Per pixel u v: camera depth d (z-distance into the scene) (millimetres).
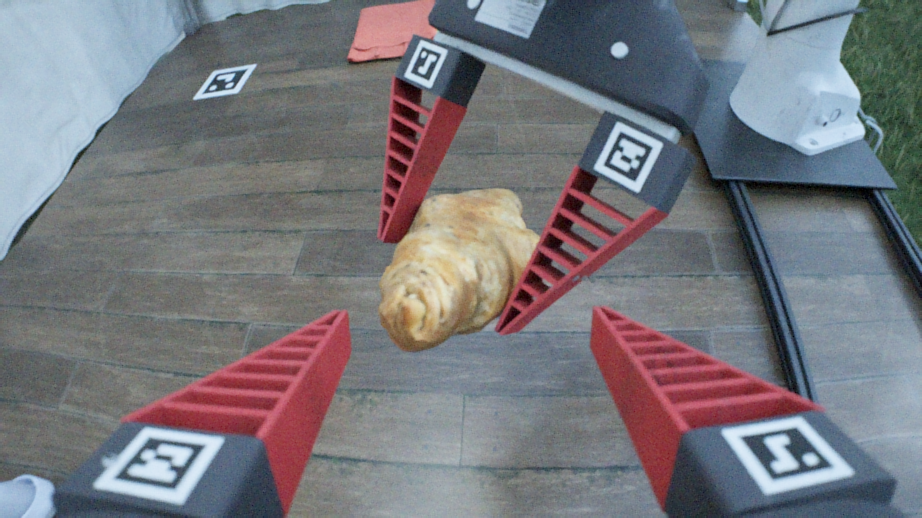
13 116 596
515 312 199
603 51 162
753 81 587
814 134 584
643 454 102
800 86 532
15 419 420
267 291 519
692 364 114
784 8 489
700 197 568
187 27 1010
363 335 478
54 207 656
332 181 625
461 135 667
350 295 509
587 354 450
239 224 588
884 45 2373
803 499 62
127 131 772
